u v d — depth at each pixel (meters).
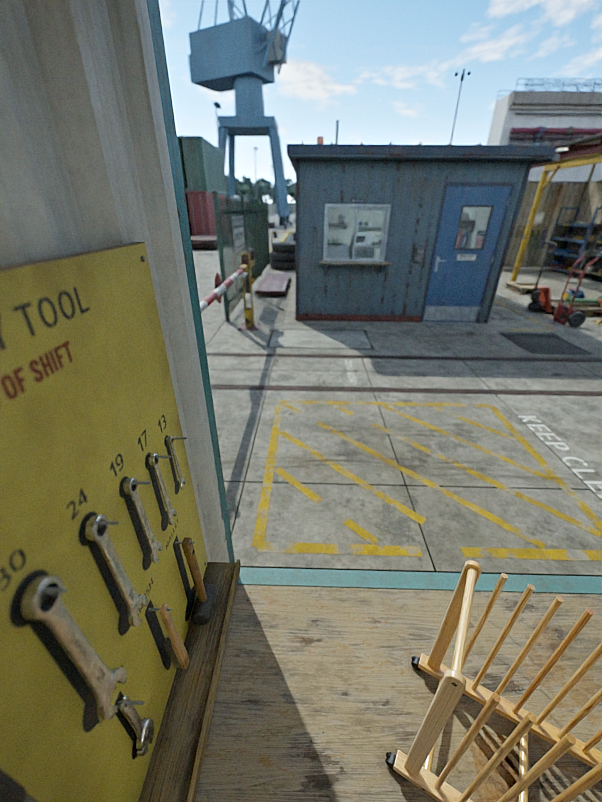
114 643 0.638
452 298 5.880
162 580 0.851
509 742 0.828
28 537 0.434
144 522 0.708
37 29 0.494
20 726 0.426
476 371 4.234
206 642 1.020
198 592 1.025
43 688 0.464
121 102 0.726
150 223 0.861
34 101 0.498
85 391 0.541
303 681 1.438
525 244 8.411
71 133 0.562
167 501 0.825
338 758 1.236
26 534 0.431
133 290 0.684
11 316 0.403
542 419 3.267
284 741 1.274
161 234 0.896
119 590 0.652
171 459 0.894
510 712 1.291
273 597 1.749
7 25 0.451
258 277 9.941
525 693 1.221
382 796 1.156
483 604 1.725
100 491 0.586
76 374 0.519
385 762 1.227
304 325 5.857
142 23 0.742
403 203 5.204
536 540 2.063
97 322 0.569
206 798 1.149
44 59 0.509
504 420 3.245
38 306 0.443
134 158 0.785
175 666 0.949
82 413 0.535
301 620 1.652
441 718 0.925
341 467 2.635
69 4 0.519
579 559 1.951
